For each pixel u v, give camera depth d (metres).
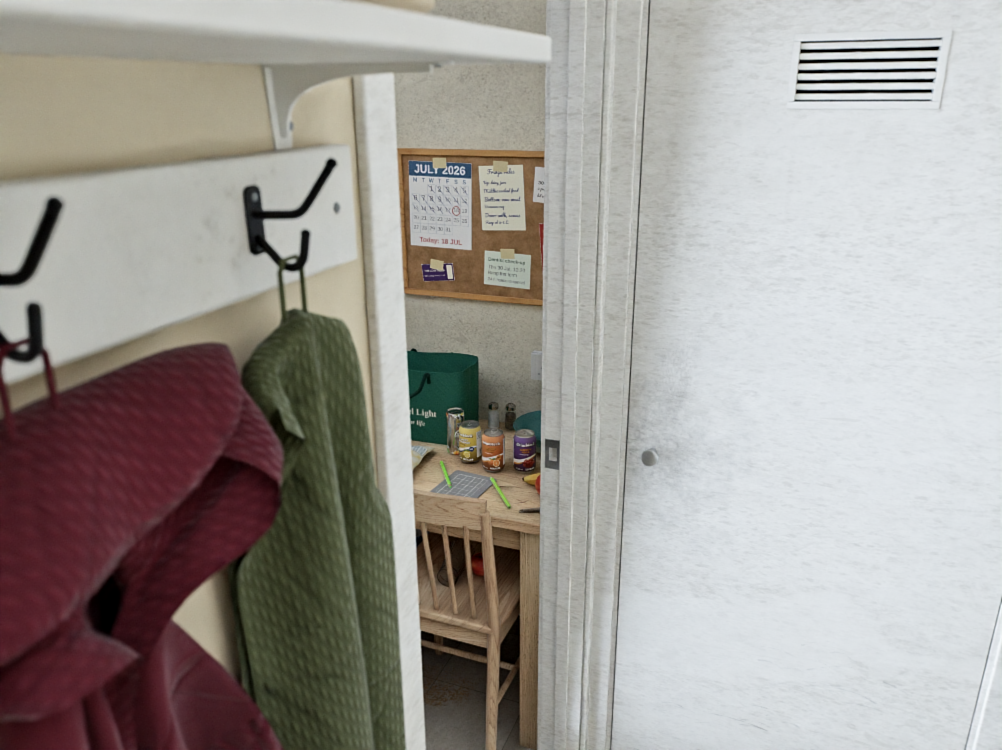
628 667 1.944
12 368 0.414
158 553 0.464
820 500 1.636
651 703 1.952
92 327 0.458
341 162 0.676
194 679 0.529
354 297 0.759
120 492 0.408
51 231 0.353
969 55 1.307
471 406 2.470
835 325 1.517
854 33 1.354
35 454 0.385
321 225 0.659
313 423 0.597
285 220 0.614
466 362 2.520
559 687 1.963
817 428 1.591
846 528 1.634
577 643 1.914
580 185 1.549
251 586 0.622
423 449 2.330
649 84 1.502
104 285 0.462
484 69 2.283
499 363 2.568
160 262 0.500
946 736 1.698
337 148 0.668
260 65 0.596
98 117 0.469
